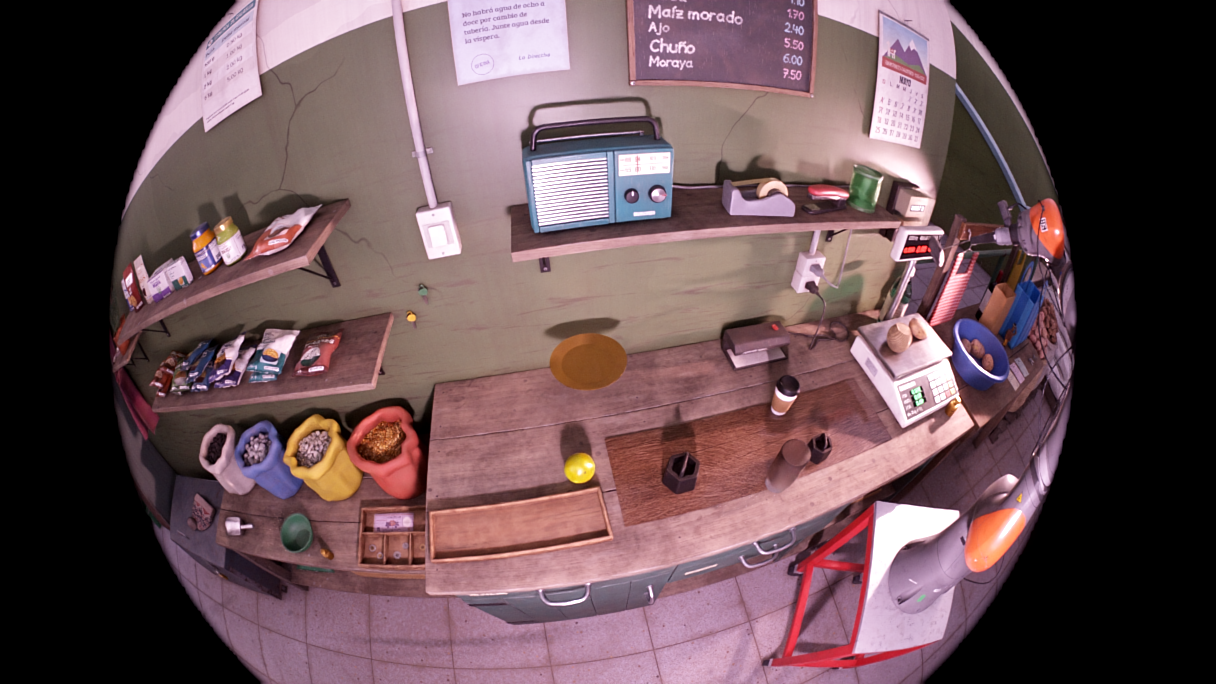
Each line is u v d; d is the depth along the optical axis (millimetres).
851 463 839
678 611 1291
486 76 619
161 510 938
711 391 1059
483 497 858
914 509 804
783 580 1320
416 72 590
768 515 777
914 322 968
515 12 544
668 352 1176
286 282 807
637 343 1160
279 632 1012
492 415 1037
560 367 925
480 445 967
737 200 724
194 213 591
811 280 1060
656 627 1247
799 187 872
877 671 829
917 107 726
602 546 764
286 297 833
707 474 872
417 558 936
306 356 786
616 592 921
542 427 1004
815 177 878
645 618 1281
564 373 912
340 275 837
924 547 619
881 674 803
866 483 788
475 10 526
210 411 1031
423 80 604
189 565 1023
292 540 911
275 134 572
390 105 620
